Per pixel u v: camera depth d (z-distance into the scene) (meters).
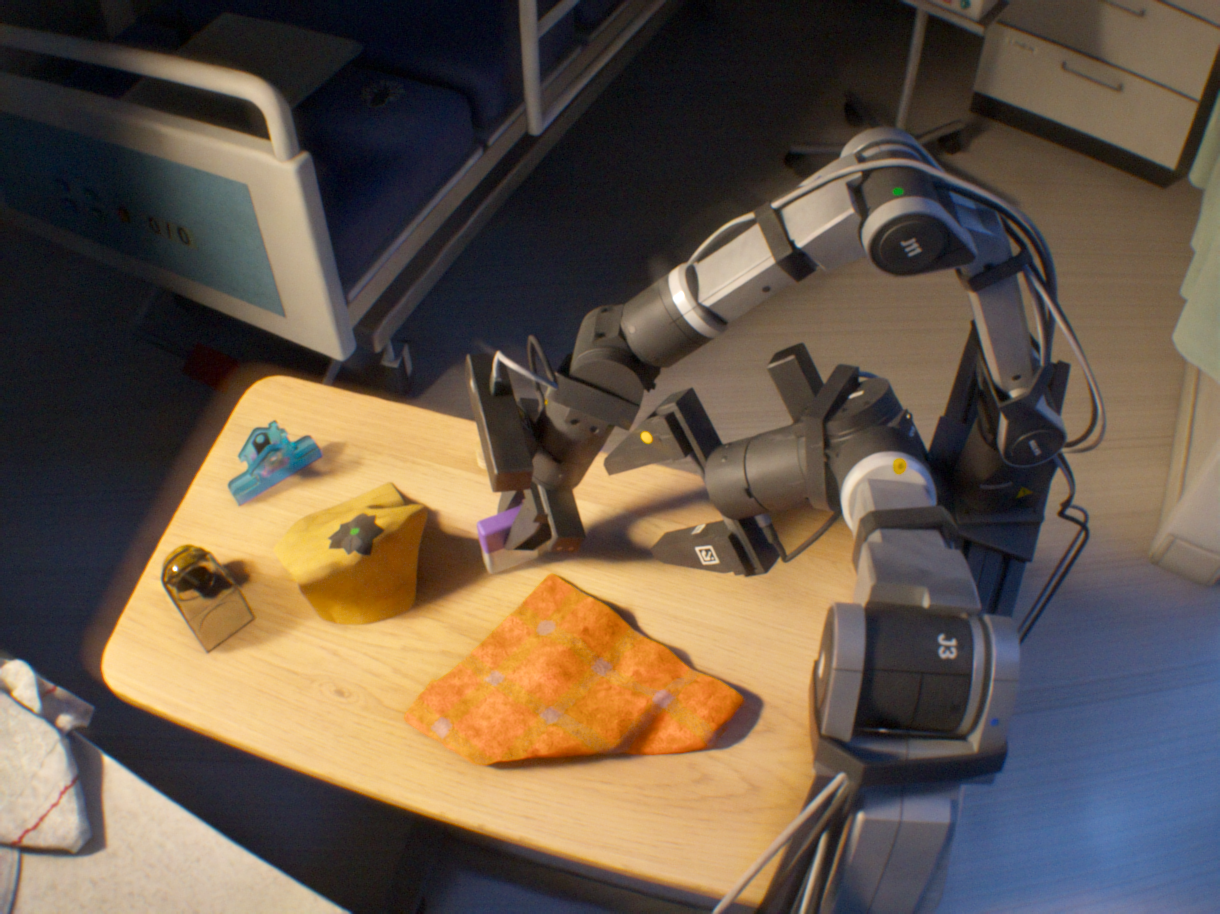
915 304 2.410
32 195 1.735
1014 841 1.695
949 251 0.719
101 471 2.134
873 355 2.319
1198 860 1.644
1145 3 2.272
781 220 0.759
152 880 0.798
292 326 1.640
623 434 2.193
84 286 2.458
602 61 2.050
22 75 3.042
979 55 3.042
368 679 0.965
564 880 1.674
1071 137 2.749
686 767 0.920
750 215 0.788
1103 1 2.300
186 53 1.835
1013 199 2.640
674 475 1.097
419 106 1.733
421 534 1.011
